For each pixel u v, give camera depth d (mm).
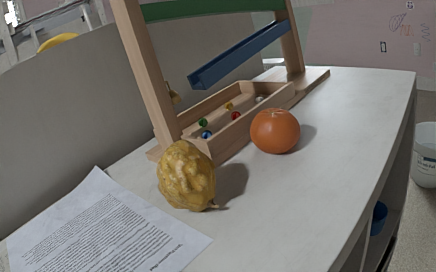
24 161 379
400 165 554
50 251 275
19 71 350
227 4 404
